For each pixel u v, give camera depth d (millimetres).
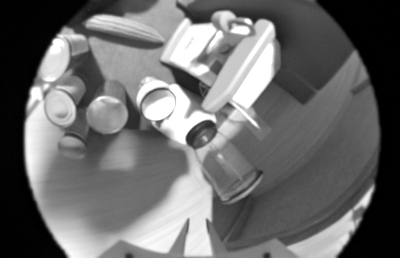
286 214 137
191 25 129
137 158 259
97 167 155
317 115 202
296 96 171
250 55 61
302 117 247
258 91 129
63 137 61
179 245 63
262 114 354
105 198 127
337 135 121
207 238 188
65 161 84
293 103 265
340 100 111
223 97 88
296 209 123
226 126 464
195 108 262
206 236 192
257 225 182
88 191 104
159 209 194
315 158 192
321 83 65
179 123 275
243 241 132
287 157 294
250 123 384
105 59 99
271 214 183
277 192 260
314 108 207
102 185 140
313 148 217
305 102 151
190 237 173
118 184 172
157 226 158
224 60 98
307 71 77
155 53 165
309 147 233
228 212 296
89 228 54
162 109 220
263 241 97
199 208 258
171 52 169
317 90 86
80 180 101
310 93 110
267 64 85
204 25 108
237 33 77
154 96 237
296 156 269
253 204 321
